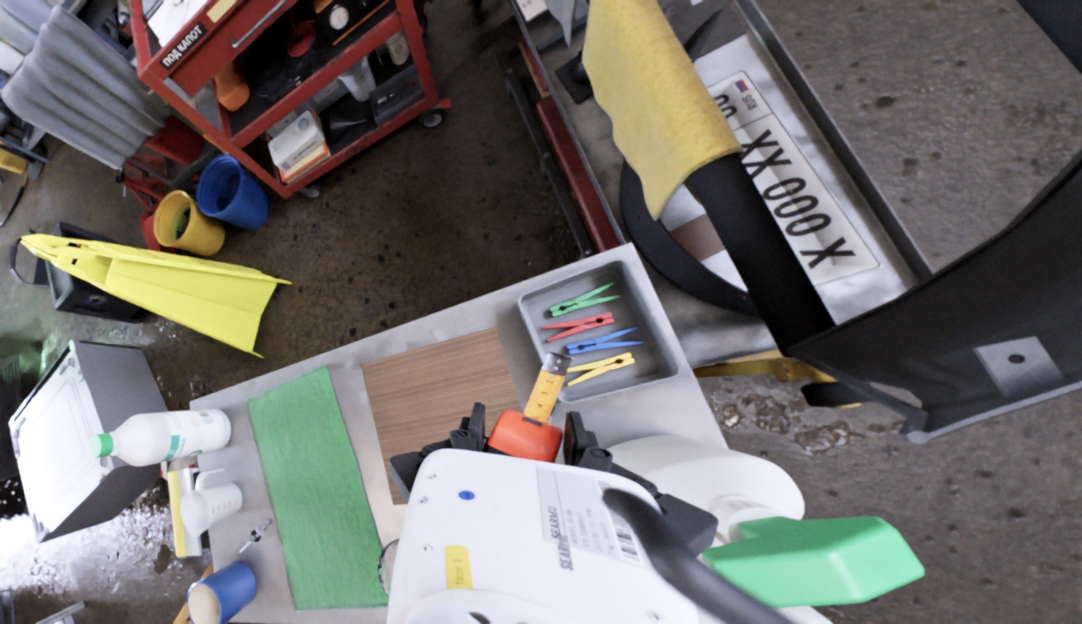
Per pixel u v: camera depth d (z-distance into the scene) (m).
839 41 0.934
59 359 1.938
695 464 0.276
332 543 0.582
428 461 0.188
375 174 1.554
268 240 1.816
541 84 1.167
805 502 0.897
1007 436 0.770
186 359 2.039
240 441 0.701
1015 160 0.793
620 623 0.101
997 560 0.764
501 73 1.336
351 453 0.581
